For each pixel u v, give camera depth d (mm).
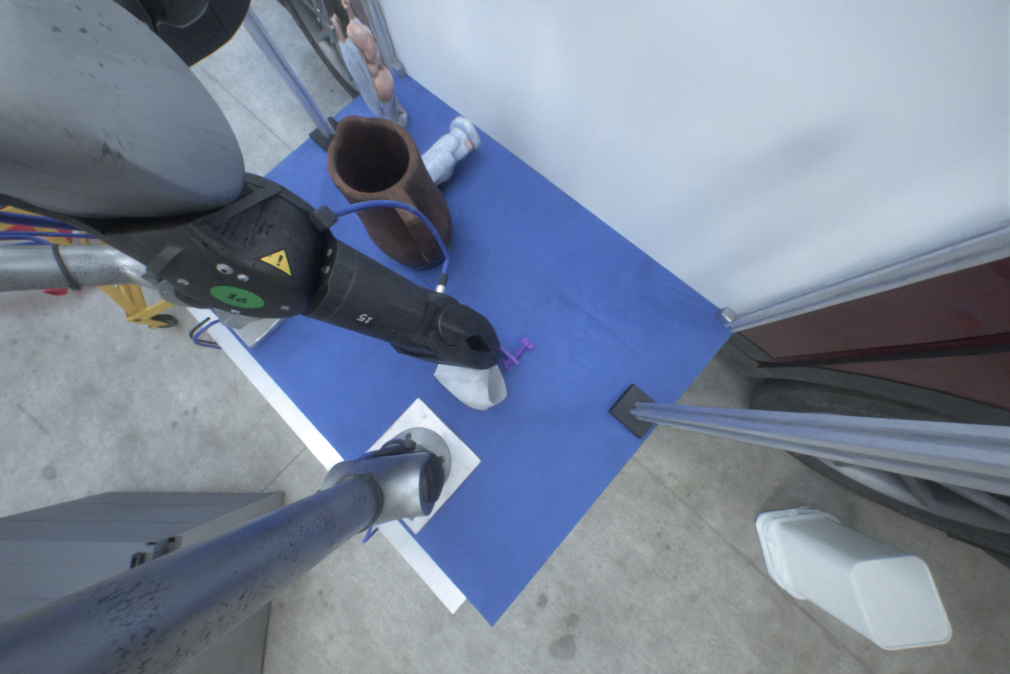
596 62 292
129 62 91
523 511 388
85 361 1303
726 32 213
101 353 1307
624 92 294
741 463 1108
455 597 375
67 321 1345
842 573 796
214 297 153
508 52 354
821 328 591
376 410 422
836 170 227
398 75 532
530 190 482
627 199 396
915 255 228
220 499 1071
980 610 988
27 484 1208
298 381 436
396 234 353
